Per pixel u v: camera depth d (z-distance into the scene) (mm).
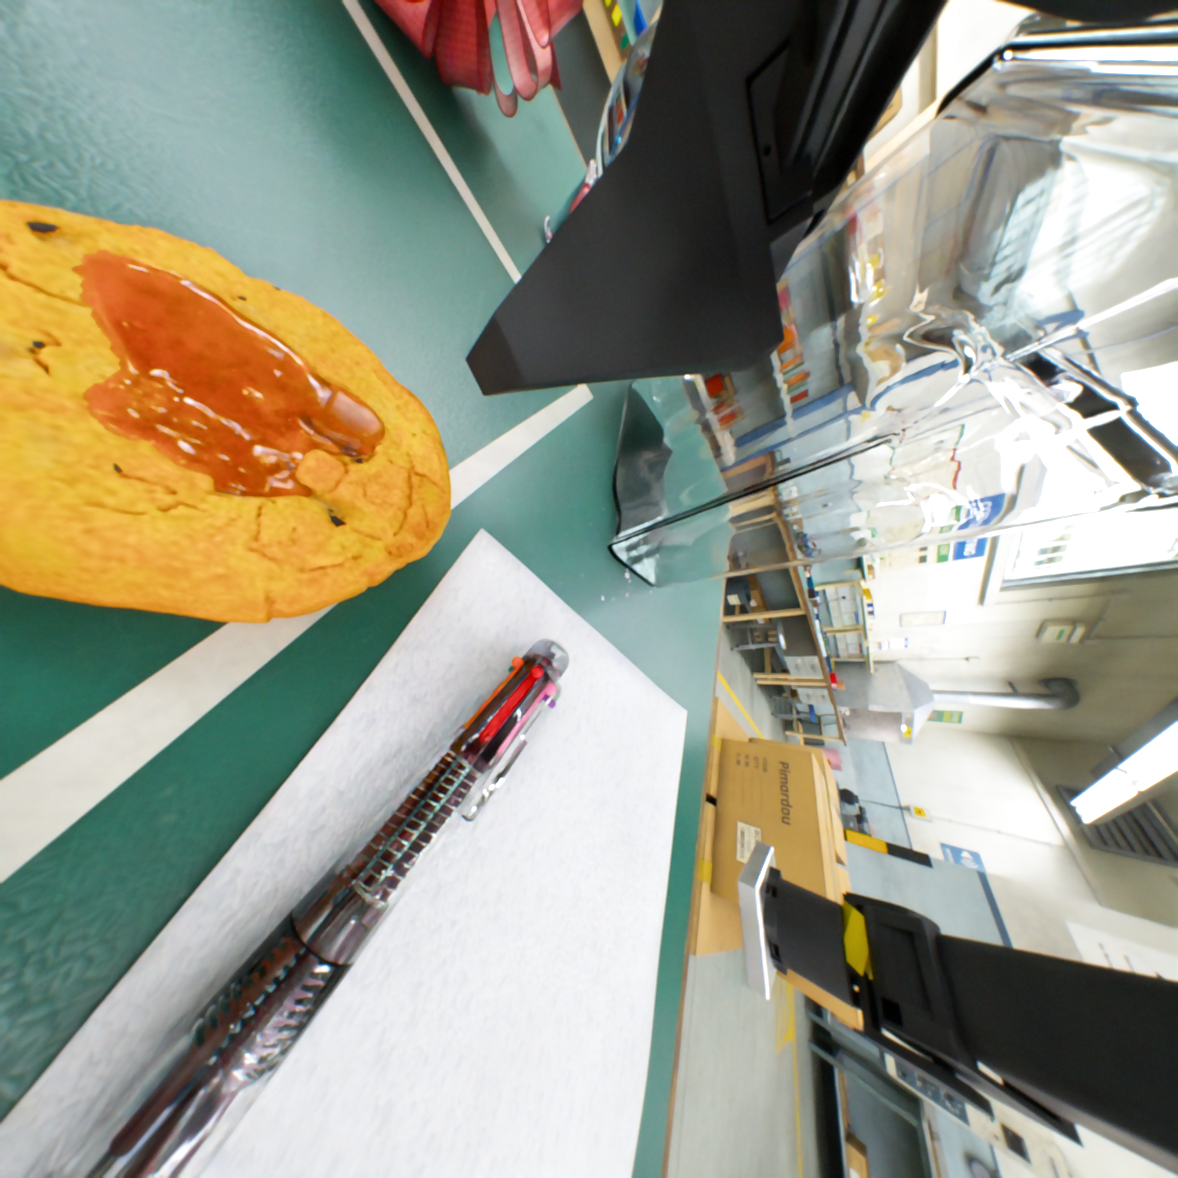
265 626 68
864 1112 2430
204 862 55
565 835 120
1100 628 2117
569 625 148
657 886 162
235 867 56
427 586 99
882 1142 2307
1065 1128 131
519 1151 84
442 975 79
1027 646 2451
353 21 115
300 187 90
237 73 82
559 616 143
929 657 2948
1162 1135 97
